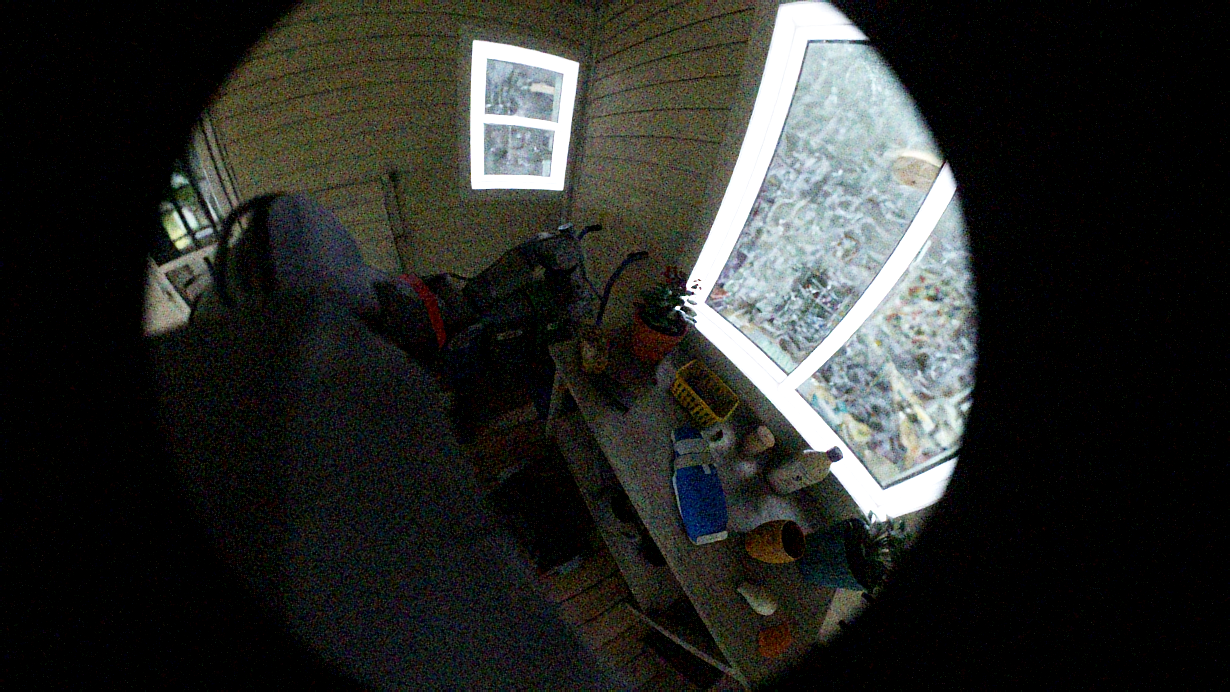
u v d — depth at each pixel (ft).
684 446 1.580
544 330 4.921
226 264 0.183
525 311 4.417
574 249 1.404
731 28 0.870
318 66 1.149
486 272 1.352
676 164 2.128
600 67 2.531
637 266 3.249
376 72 1.648
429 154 2.881
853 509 0.765
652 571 1.983
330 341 0.165
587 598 2.080
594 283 4.475
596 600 2.055
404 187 3.029
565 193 4.426
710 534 1.034
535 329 5.051
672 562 0.975
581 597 2.091
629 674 1.115
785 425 1.508
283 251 0.231
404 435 0.168
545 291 5.084
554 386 2.919
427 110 2.393
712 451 1.645
